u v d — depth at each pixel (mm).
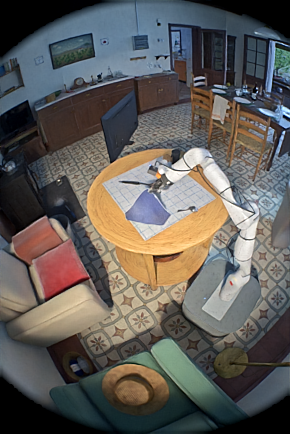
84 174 2589
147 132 3198
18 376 599
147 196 1052
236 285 961
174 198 1194
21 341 856
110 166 1433
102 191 1271
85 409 602
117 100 3088
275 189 2237
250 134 1951
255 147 2067
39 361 934
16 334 809
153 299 1541
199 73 3909
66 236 1432
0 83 1859
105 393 741
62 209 2207
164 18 2449
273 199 2134
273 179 2355
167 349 798
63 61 2313
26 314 895
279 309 1357
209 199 1176
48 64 2196
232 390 974
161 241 1018
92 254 1828
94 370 1150
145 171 1367
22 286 1000
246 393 888
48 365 997
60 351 1233
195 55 3638
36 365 860
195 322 1312
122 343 1311
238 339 1259
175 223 1083
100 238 1937
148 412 656
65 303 954
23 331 831
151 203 1070
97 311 1118
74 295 986
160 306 1501
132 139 3075
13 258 1113
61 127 2840
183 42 4556
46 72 2289
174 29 4348
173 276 1531
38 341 966
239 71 3896
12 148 2600
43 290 1092
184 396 741
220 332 1113
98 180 1343
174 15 2447
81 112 2872
